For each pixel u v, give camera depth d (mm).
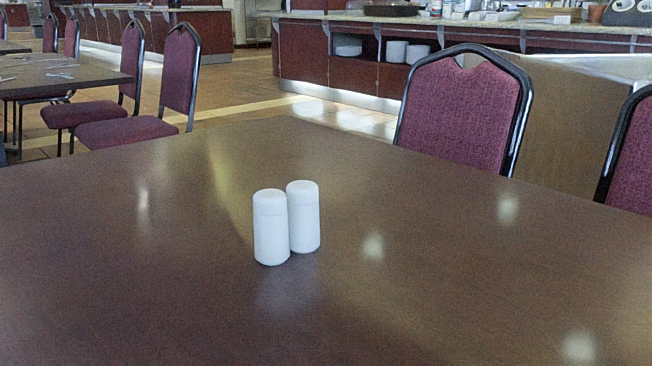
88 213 707
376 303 500
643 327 465
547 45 3276
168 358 423
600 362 420
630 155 981
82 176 854
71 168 894
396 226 670
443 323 470
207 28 7797
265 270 560
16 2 15900
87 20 10336
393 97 4418
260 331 458
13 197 763
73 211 714
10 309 489
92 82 1851
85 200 753
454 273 555
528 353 430
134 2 10523
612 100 1172
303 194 567
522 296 513
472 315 482
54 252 599
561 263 577
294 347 437
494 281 540
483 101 1206
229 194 777
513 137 1167
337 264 573
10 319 474
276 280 541
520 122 1153
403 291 521
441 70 1299
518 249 609
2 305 495
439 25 3794
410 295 514
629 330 460
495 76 1184
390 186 812
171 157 958
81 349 433
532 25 3136
